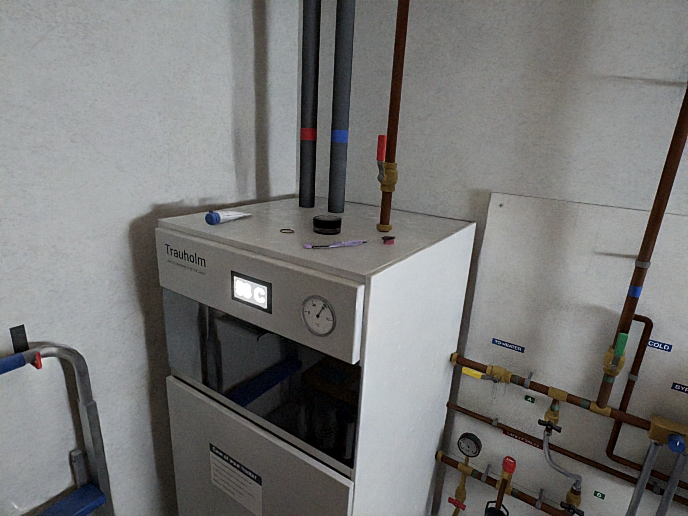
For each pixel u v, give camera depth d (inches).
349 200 51.00
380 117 46.15
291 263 27.68
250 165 47.79
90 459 36.74
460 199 43.19
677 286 33.99
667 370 35.72
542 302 40.25
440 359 41.15
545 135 37.47
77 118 31.80
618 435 38.25
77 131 31.99
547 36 35.67
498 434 46.12
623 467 39.53
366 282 24.58
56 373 34.55
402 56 31.16
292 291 27.30
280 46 47.74
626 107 33.75
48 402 34.51
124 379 40.02
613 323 37.22
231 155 45.14
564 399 38.49
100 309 36.53
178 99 38.49
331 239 32.01
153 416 43.85
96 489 36.97
